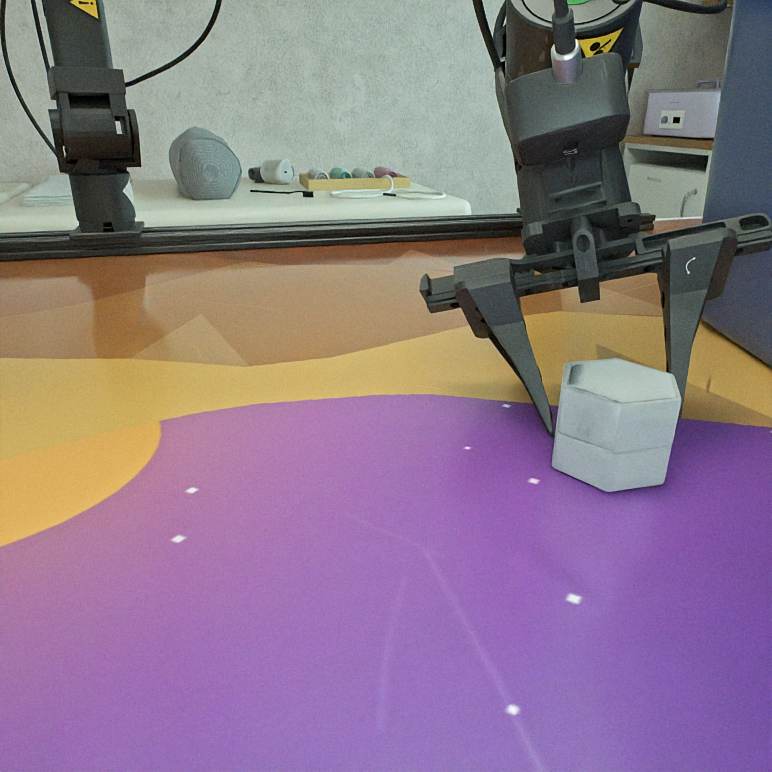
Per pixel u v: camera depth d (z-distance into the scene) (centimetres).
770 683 18.2
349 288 57.3
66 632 19.8
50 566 22.7
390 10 208.1
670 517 25.6
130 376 38.5
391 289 57.1
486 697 17.8
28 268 63.6
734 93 42.2
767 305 39.5
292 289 56.9
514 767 15.9
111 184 66.4
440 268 64.6
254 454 30.0
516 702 17.6
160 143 203.8
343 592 21.5
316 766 15.9
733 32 42.1
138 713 17.2
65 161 64.9
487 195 242.3
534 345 43.9
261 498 26.7
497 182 241.4
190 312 50.4
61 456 29.7
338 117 216.2
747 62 40.5
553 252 32.8
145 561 22.9
